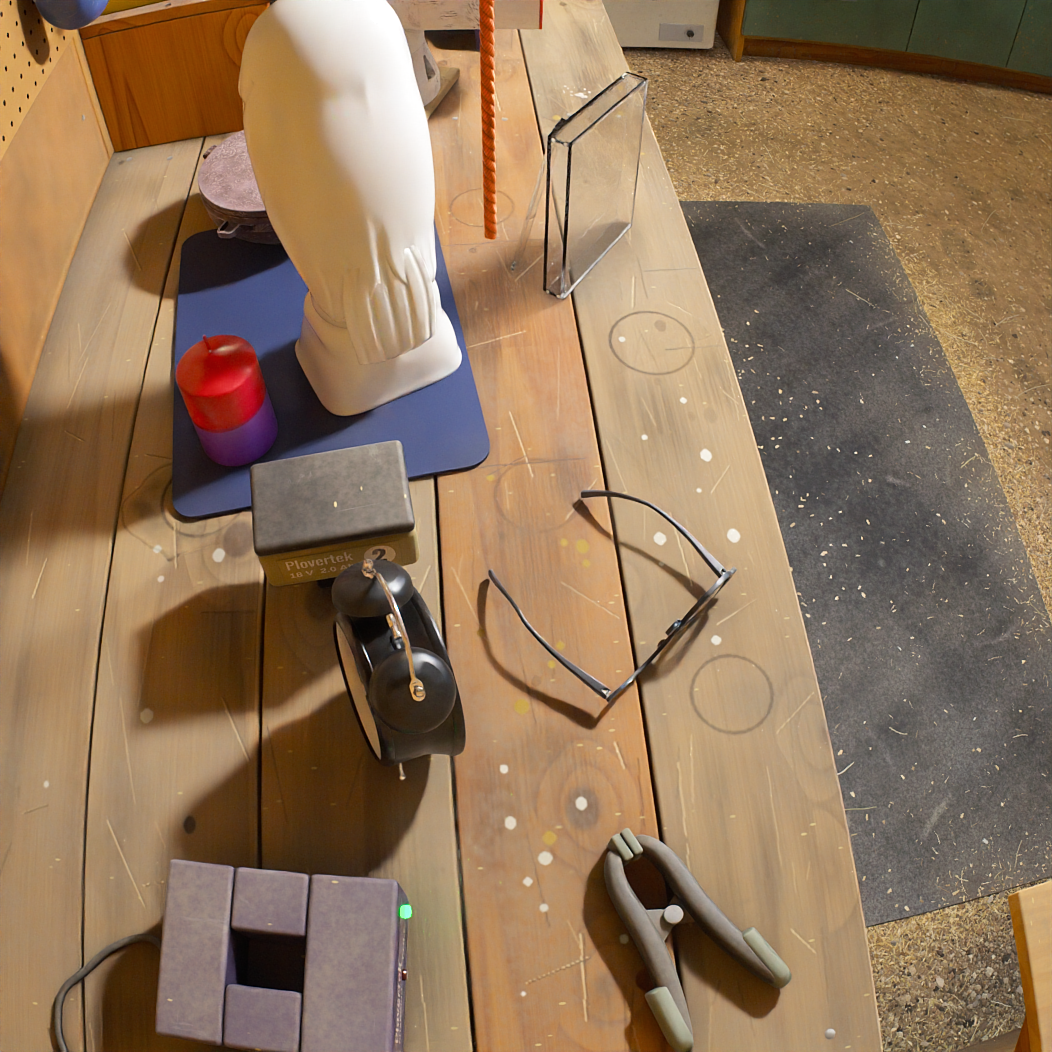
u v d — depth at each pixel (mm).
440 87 1078
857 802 1505
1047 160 2617
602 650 691
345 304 706
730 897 589
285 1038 474
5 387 774
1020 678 1621
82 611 705
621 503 762
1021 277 2258
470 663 686
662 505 761
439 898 591
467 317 874
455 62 1144
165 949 500
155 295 901
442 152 1023
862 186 2440
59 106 865
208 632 697
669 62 2790
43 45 758
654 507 725
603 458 788
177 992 485
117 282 915
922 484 1869
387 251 687
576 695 672
